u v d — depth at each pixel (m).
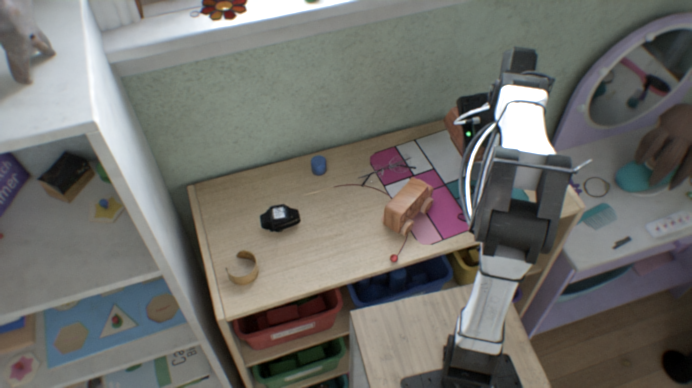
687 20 1.321
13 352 1.164
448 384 0.908
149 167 1.019
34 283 0.921
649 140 1.344
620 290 1.865
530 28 1.234
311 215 1.182
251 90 1.109
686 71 1.487
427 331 1.013
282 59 1.075
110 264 0.942
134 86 1.013
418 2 1.057
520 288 1.528
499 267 0.721
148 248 0.872
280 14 0.919
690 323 1.939
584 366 1.851
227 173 1.273
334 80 1.161
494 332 0.800
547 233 0.673
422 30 1.135
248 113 1.153
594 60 1.397
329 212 1.187
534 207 0.685
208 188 1.228
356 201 1.204
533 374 0.965
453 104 1.348
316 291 1.082
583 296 1.853
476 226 0.721
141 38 0.883
